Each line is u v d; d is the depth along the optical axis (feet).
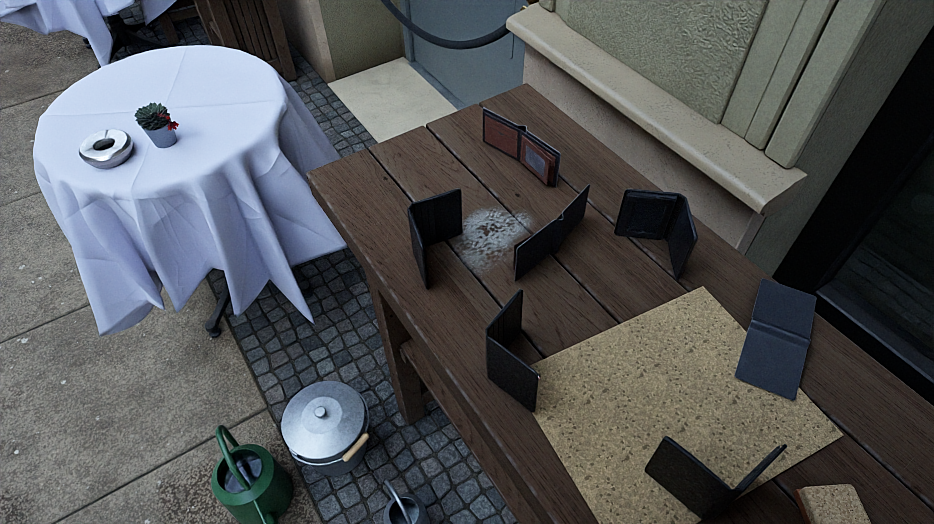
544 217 3.301
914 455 2.418
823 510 2.200
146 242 4.541
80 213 4.678
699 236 3.196
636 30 3.469
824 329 2.809
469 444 4.063
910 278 5.742
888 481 2.352
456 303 2.934
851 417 2.526
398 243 3.192
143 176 4.435
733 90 3.123
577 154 3.640
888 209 6.335
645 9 3.342
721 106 3.191
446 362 2.722
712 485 2.059
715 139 3.231
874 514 2.273
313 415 5.016
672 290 2.967
